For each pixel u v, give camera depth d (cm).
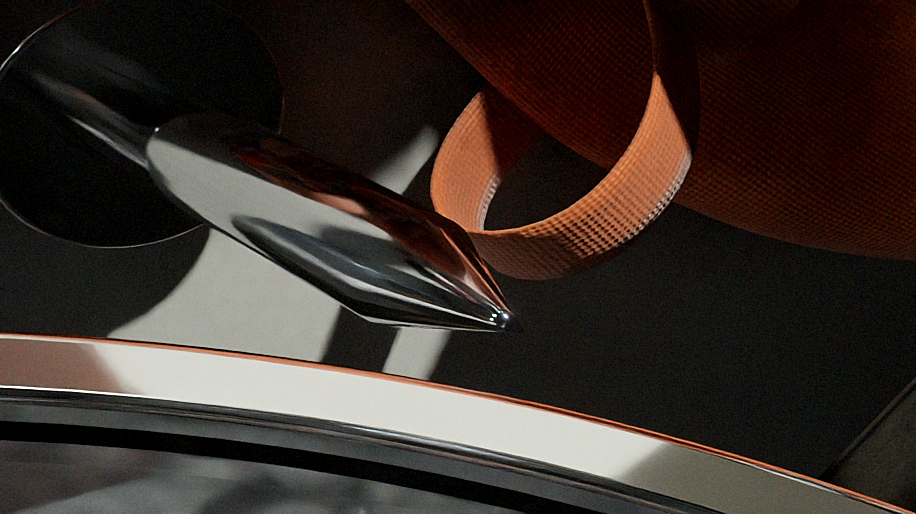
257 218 32.2
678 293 52.4
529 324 49.6
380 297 30.0
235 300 43.6
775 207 46.3
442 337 48.0
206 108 35.3
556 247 40.5
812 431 59.0
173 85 36.7
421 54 43.4
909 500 237.2
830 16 46.4
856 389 59.3
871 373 59.4
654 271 51.4
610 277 50.5
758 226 47.1
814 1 46.4
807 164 45.9
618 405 53.1
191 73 37.7
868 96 46.3
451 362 48.6
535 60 43.7
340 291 30.5
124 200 38.1
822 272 55.6
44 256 40.1
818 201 46.1
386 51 42.8
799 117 46.0
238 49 38.0
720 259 52.7
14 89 35.6
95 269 41.0
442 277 29.5
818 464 60.0
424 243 29.9
